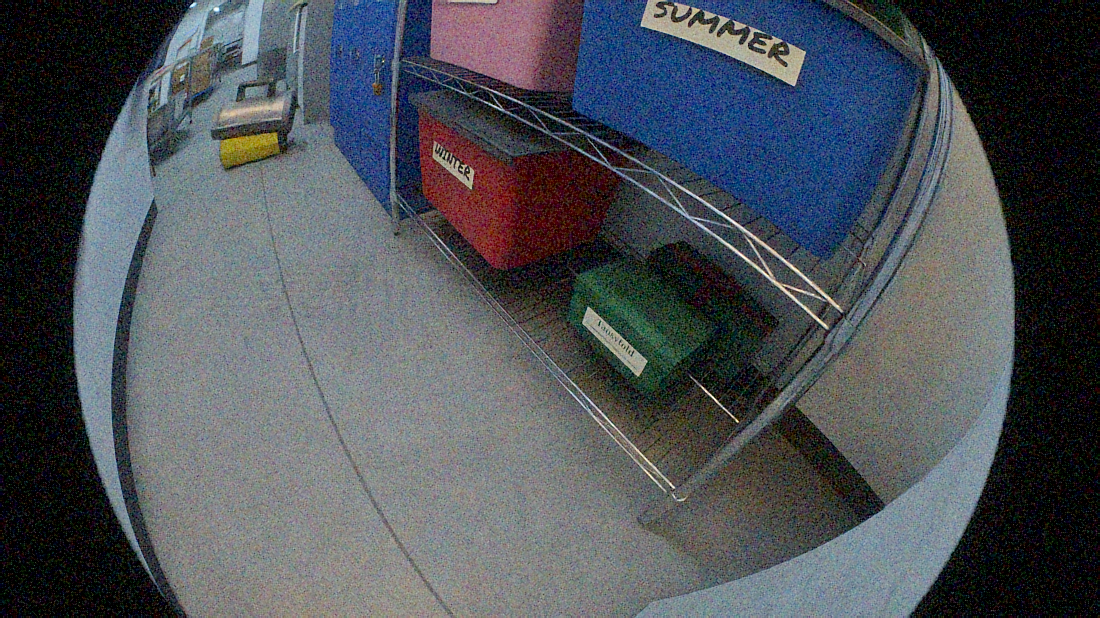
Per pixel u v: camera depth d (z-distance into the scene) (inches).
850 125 9.39
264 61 98.82
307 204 47.44
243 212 44.20
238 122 47.70
